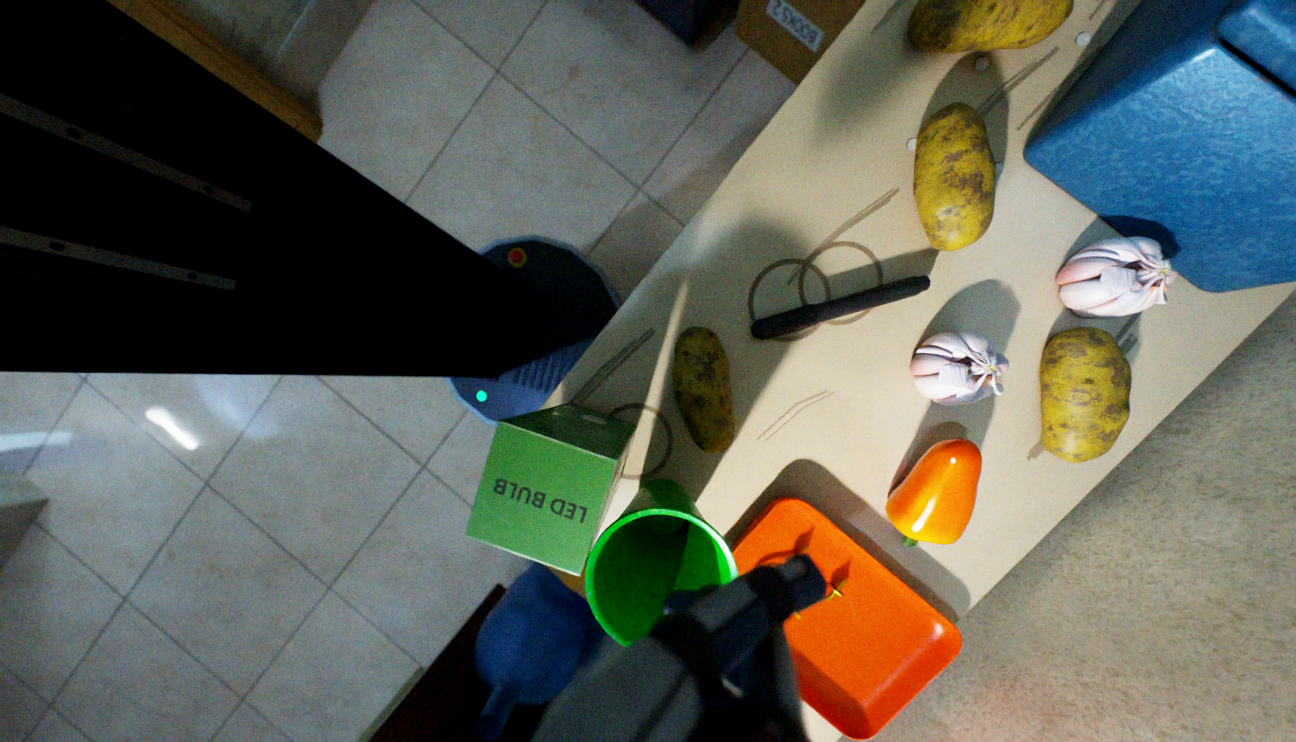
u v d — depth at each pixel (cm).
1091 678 20.0
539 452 15.0
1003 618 25.1
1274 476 19.5
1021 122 23.6
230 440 112.1
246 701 118.0
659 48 96.2
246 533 113.9
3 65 18.1
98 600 119.1
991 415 24.9
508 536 15.4
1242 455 21.0
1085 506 25.6
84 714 122.5
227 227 28.2
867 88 24.1
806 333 25.4
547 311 78.1
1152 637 19.2
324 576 113.1
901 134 24.1
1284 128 16.0
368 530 111.1
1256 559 18.2
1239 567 18.4
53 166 20.2
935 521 21.5
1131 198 21.5
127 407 113.7
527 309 78.3
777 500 25.1
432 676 76.1
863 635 26.3
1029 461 25.0
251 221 29.6
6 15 17.8
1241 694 16.1
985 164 20.8
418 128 101.8
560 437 15.7
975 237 22.0
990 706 22.5
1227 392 23.5
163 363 27.0
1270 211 18.4
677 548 24.1
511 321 78.2
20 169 19.3
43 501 116.9
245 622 116.0
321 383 108.9
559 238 101.3
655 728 5.5
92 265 22.5
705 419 22.7
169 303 26.6
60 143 20.2
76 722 122.9
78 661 121.2
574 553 15.2
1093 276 22.1
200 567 115.8
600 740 5.2
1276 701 15.3
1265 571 17.7
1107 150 20.4
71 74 19.9
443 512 109.1
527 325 78.6
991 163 20.8
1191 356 23.9
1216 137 17.4
